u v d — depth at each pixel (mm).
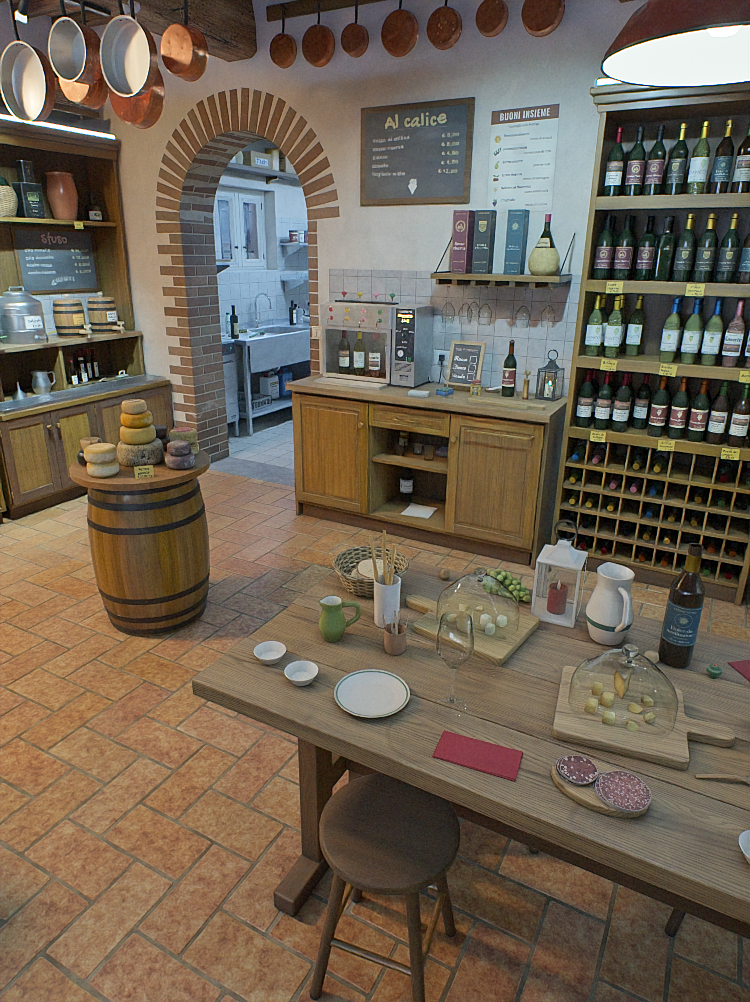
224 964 1630
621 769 1231
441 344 4019
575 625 1706
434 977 1606
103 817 2047
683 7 882
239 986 1582
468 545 3865
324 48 3695
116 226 4927
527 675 1503
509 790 1180
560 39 3246
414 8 3525
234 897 1799
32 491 4296
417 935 1415
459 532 3811
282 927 1721
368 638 1639
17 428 4135
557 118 3352
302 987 1583
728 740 1281
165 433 3086
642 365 3199
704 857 1053
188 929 1713
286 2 3826
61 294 4898
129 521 2772
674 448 3242
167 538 2841
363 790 1569
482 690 1449
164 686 2663
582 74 3246
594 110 3267
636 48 1090
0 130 4002
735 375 3021
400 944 1683
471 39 3437
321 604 1592
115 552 2817
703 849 1068
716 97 2740
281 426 6611
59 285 4853
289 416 7012
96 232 5043
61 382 4679
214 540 4004
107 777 2203
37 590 3398
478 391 3675
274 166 6544
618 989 1586
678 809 1144
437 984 1591
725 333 3270
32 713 2501
